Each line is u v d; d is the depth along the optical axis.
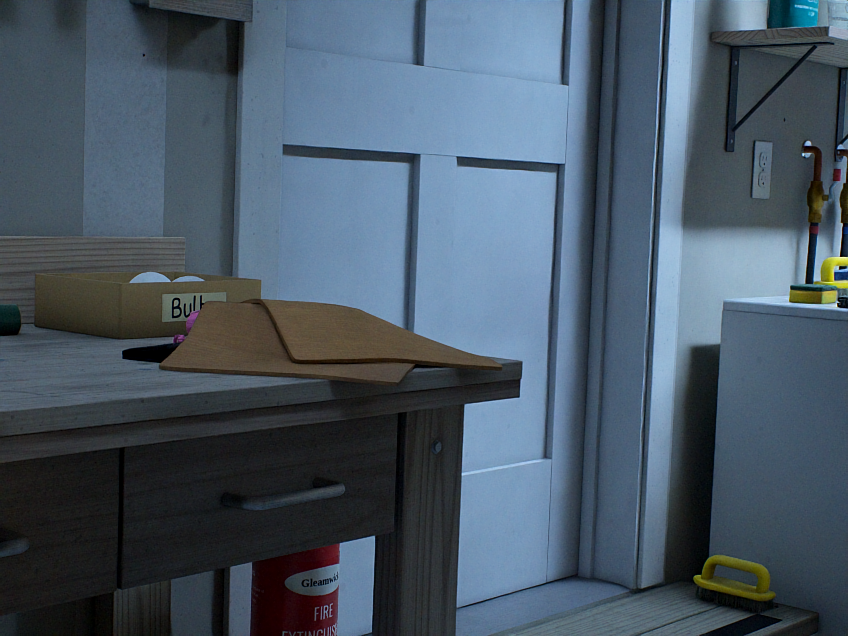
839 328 2.625
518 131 2.548
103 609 1.788
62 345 1.476
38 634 1.754
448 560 1.509
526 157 2.570
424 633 1.491
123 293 1.547
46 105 1.701
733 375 2.770
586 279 2.735
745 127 2.890
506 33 2.522
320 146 2.197
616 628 2.489
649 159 2.664
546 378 2.692
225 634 1.968
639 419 2.700
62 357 1.375
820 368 2.652
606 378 2.745
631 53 2.682
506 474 2.604
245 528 1.296
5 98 1.660
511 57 2.538
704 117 2.774
